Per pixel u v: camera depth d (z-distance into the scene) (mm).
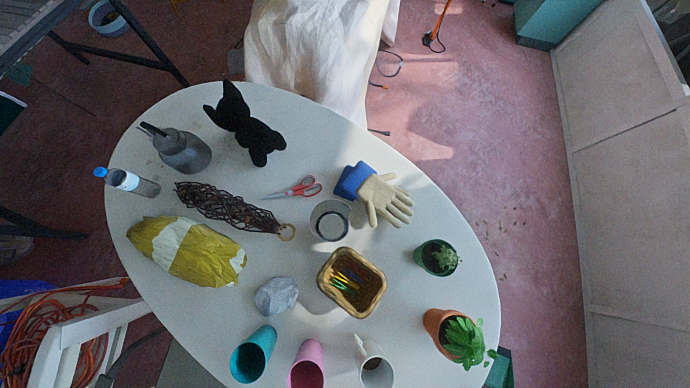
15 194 1374
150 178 656
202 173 663
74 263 1226
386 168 674
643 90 1140
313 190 646
